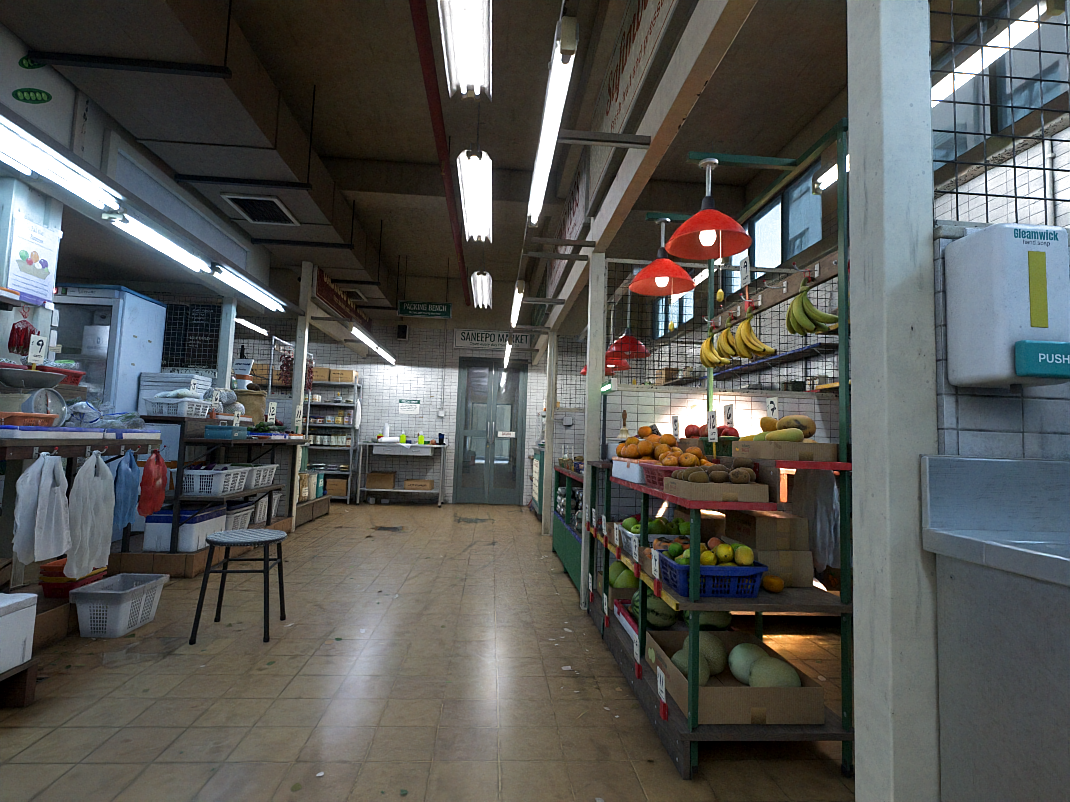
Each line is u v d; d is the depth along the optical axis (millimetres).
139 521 4320
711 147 4514
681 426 3317
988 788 677
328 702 1989
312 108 3874
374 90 3927
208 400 4198
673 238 1979
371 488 7721
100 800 1425
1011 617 657
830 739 1642
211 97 2875
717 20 1509
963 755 714
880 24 844
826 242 3718
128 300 4259
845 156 1826
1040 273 714
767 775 1640
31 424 2129
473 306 8433
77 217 3107
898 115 834
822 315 1823
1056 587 607
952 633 739
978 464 773
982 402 797
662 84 2010
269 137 3285
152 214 3033
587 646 2629
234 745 1696
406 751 1697
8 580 2491
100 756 1615
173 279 4708
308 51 3551
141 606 2661
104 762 1587
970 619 712
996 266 718
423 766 1623
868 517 823
